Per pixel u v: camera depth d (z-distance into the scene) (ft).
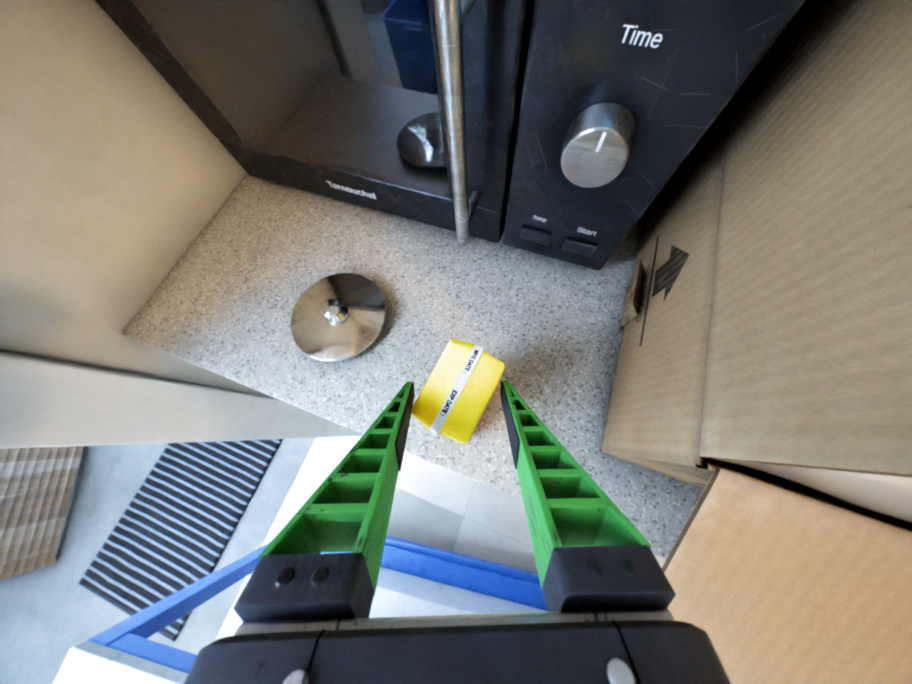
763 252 0.446
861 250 0.307
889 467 0.237
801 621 0.441
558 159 0.659
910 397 0.237
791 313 0.367
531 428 0.463
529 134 0.631
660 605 0.270
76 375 0.913
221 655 0.215
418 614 2.273
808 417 0.310
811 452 0.297
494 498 3.444
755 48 0.408
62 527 3.489
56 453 3.541
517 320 0.975
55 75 0.739
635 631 0.226
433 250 1.084
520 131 0.632
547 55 0.496
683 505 0.776
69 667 1.132
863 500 0.588
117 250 0.952
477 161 0.741
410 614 2.275
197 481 3.637
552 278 1.022
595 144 0.535
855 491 0.594
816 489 0.601
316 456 3.681
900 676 0.425
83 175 0.834
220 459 3.713
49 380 0.861
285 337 0.993
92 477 3.728
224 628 3.134
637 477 0.803
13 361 0.786
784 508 0.418
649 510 0.776
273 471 3.655
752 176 0.529
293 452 3.720
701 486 0.727
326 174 1.005
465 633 0.225
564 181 0.705
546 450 0.418
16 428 0.829
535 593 2.549
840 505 0.739
